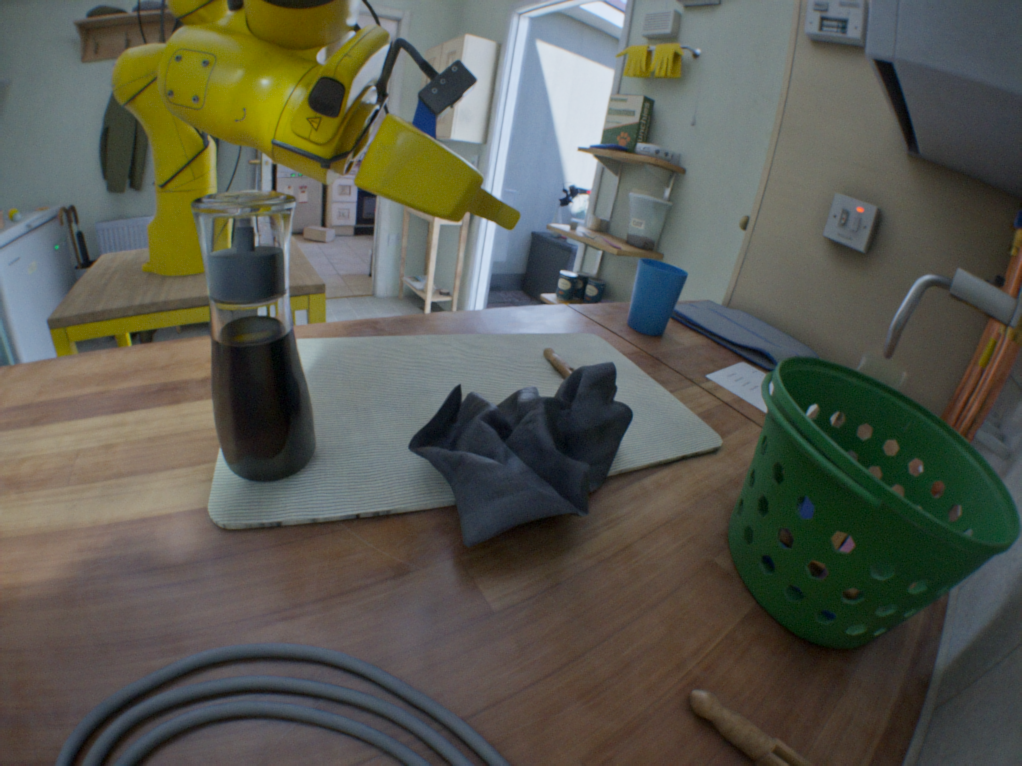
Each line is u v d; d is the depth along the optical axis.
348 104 0.236
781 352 0.546
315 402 0.321
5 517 0.154
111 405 0.272
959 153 0.310
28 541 0.150
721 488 0.301
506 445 0.281
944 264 0.432
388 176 0.230
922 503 0.200
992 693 0.073
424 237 3.062
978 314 0.389
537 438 0.258
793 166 0.640
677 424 0.370
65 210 1.449
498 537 0.239
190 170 0.533
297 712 0.128
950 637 0.153
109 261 0.627
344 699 0.139
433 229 2.446
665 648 0.180
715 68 1.076
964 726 0.075
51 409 0.247
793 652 0.173
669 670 0.169
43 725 0.078
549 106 2.980
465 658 0.170
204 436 0.268
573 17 2.620
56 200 1.612
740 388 0.474
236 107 0.237
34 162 1.421
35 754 0.066
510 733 0.140
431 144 0.222
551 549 0.235
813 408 0.457
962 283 0.194
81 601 0.138
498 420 0.294
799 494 0.175
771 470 0.202
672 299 0.553
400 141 0.221
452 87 0.269
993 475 0.145
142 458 0.235
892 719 0.119
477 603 0.197
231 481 0.233
